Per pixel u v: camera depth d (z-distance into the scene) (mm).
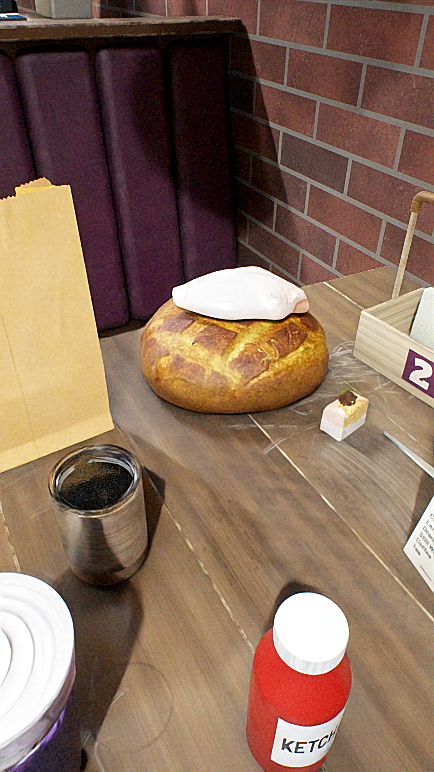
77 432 614
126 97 1150
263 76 1165
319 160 1084
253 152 1277
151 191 1257
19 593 292
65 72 1079
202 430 640
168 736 388
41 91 1073
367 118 946
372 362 737
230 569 495
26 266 487
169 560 502
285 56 1086
